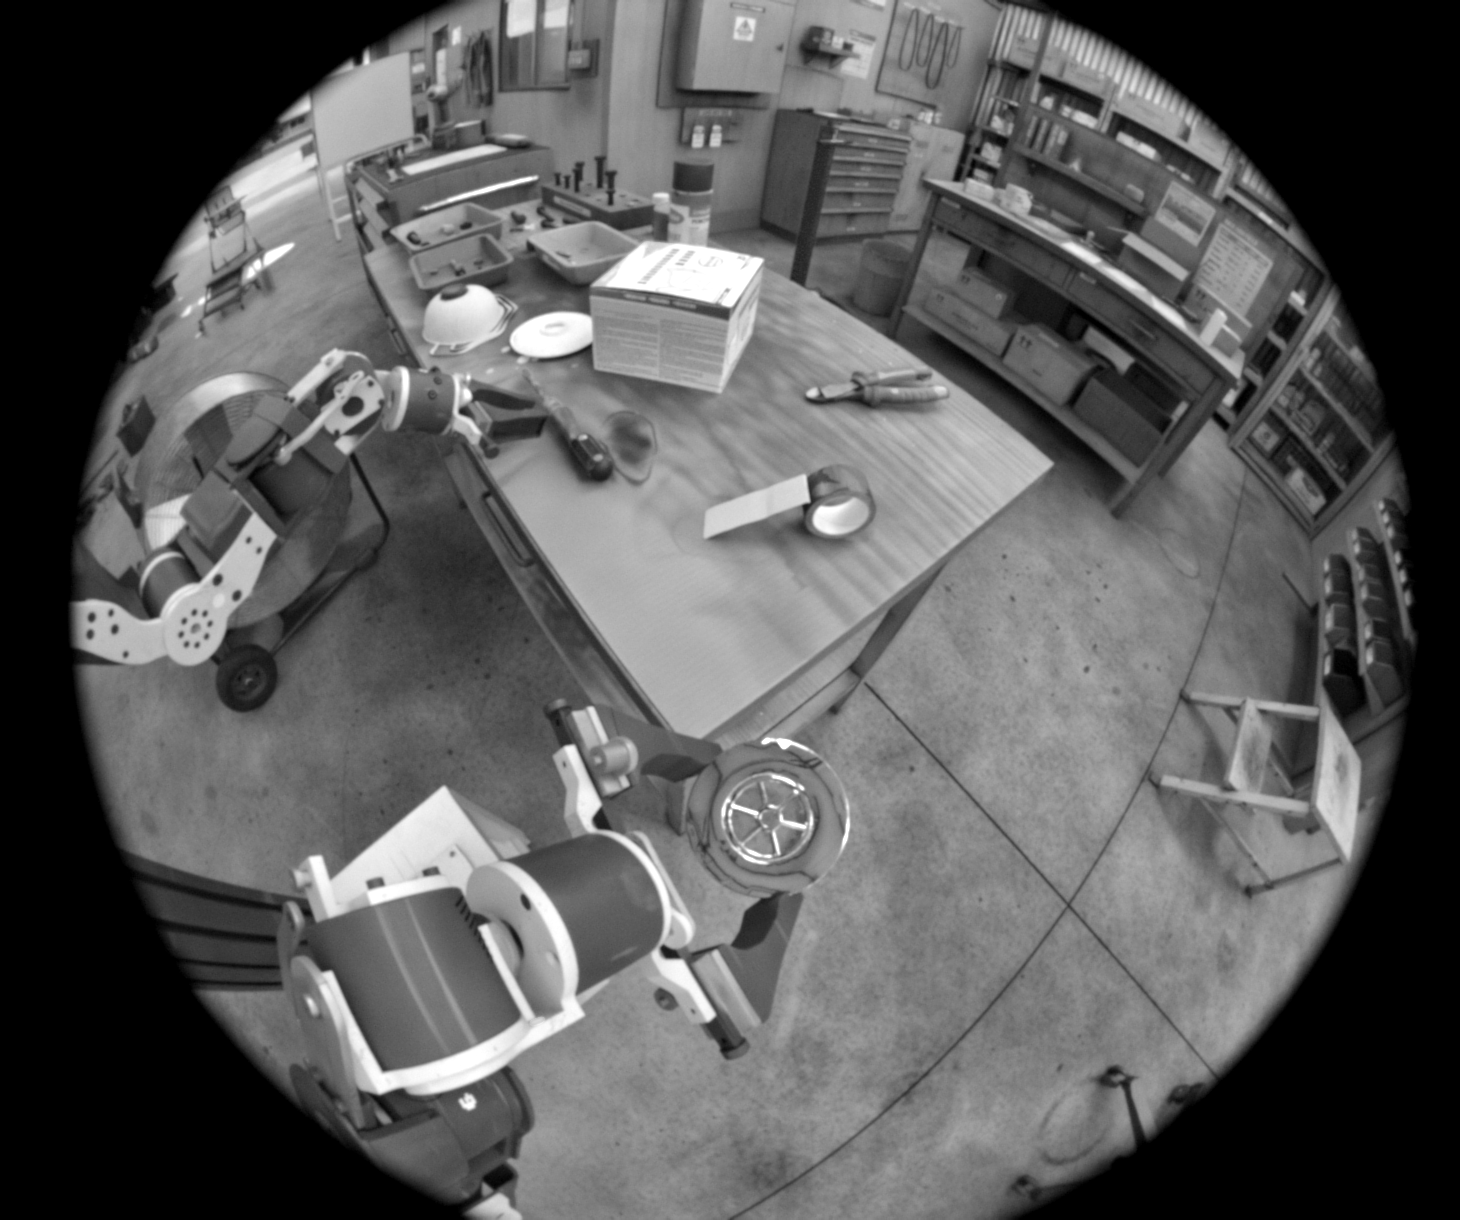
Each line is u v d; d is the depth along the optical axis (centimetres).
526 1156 64.3
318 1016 7.7
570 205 91.6
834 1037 89.9
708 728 38.4
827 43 196.0
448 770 111.7
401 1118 8.7
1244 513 225.4
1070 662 149.9
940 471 57.2
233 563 25.4
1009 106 282.2
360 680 119.2
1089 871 114.9
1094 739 136.0
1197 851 117.1
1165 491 214.3
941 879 111.8
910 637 147.6
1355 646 124.0
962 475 57.4
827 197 273.4
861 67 232.9
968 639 149.7
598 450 48.7
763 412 58.6
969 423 63.6
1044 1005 93.8
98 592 14.5
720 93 210.8
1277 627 177.9
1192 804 126.0
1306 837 118.4
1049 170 173.7
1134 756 134.0
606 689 105.8
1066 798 125.3
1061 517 186.4
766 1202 64.1
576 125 214.0
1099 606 164.4
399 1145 7.5
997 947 102.7
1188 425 146.5
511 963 13.8
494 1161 11.4
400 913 10.5
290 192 507.3
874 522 51.4
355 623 127.5
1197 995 90.2
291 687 113.8
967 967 99.9
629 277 51.8
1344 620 137.4
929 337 250.2
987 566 166.2
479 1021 10.0
